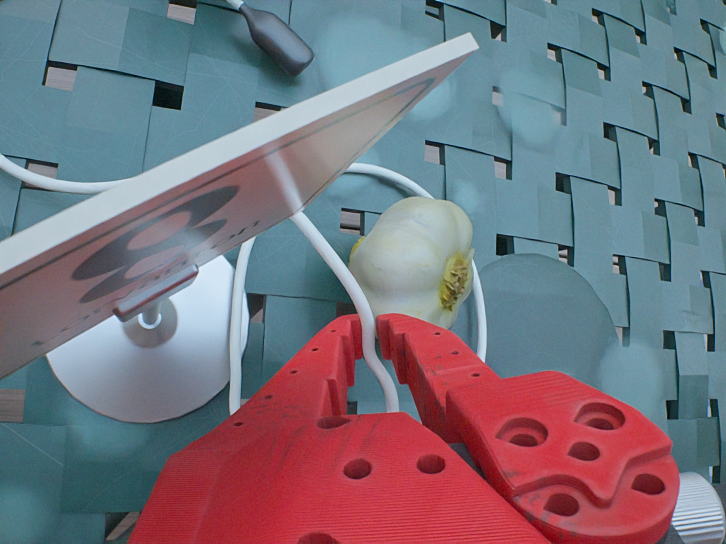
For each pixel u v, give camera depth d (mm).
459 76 215
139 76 163
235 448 74
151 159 161
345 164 69
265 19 170
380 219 157
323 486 54
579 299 219
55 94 152
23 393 732
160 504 64
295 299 173
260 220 74
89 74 157
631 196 246
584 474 51
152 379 143
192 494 65
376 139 63
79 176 152
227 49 176
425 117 204
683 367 242
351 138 53
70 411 141
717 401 251
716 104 294
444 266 151
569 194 231
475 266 201
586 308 220
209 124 169
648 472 52
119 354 140
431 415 97
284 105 181
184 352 147
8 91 146
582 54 249
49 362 136
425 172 200
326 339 118
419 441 59
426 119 205
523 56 231
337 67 189
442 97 206
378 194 190
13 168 136
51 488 135
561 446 56
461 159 209
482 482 53
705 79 292
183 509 63
